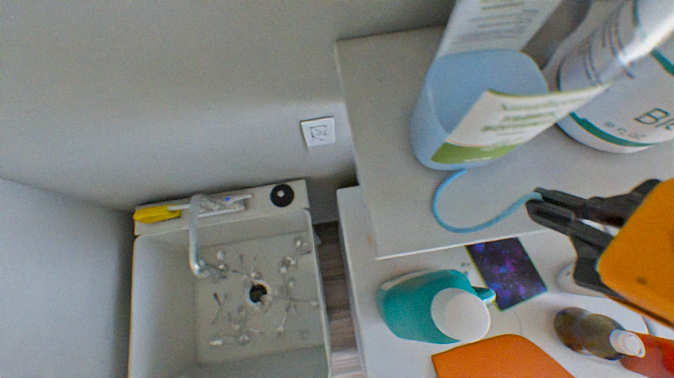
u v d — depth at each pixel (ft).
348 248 2.336
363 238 2.354
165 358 2.886
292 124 1.849
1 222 1.877
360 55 1.190
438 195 0.993
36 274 2.040
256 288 3.612
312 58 1.307
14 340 1.843
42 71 1.135
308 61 1.321
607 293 0.679
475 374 2.047
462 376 2.045
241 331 3.476
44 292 2.075
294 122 1.829
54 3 0.895
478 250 2.296
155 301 2.885
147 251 2.895
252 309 3.544
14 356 1.829
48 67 1.121
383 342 2.132
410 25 1.213
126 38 1.054
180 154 1.997
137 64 1.178
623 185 1.006
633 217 0.660
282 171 2.643
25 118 1.383
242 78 1.359
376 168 1.046
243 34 1.120
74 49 1.063
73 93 1.276
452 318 1.276
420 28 1.224
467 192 1.012
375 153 1.063
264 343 3.432
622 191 1.000
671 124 0.814
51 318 2.095
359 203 2.439
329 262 5.405
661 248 0.598
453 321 1.273
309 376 2.561
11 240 1.918
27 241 2.016
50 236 2.185
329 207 4.526
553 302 2.182
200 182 2.575
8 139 1.519
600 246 0.706
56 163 1.841
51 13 0.923
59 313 2.158
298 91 1.526
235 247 3.766
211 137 1.842
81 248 2.433
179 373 3.051
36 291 2.022
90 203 2.598
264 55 1.242
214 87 1.388
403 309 1.570
